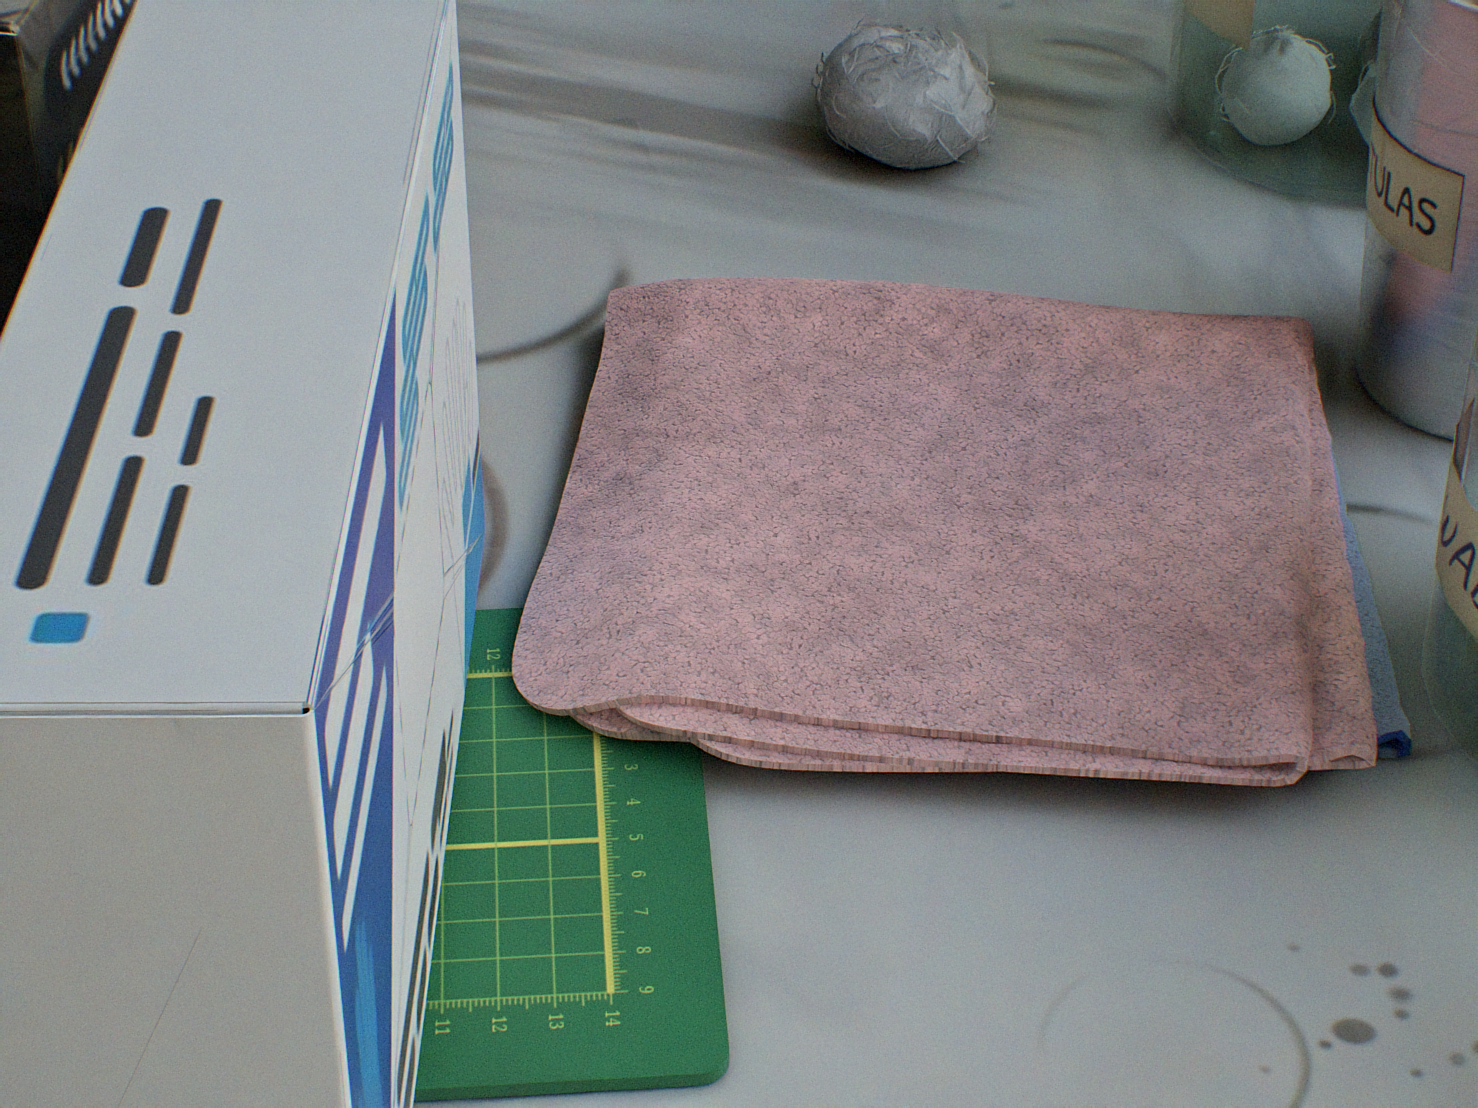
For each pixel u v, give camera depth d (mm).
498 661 638
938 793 613
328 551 440
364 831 463
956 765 604
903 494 663
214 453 462
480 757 615
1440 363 695
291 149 546
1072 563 644
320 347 488
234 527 445
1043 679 615
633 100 827
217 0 599
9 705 410
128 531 444
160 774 414
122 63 575
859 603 634
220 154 544
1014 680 615
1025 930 582
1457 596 607
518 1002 563
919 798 612
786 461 672
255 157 543
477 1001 563
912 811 609
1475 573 598
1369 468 699
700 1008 562
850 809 609
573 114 821
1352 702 614
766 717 610
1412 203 678
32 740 411
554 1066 550
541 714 625
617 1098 549
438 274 576
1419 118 666
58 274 508
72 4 600
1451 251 677
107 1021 437
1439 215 674
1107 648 623
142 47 581
